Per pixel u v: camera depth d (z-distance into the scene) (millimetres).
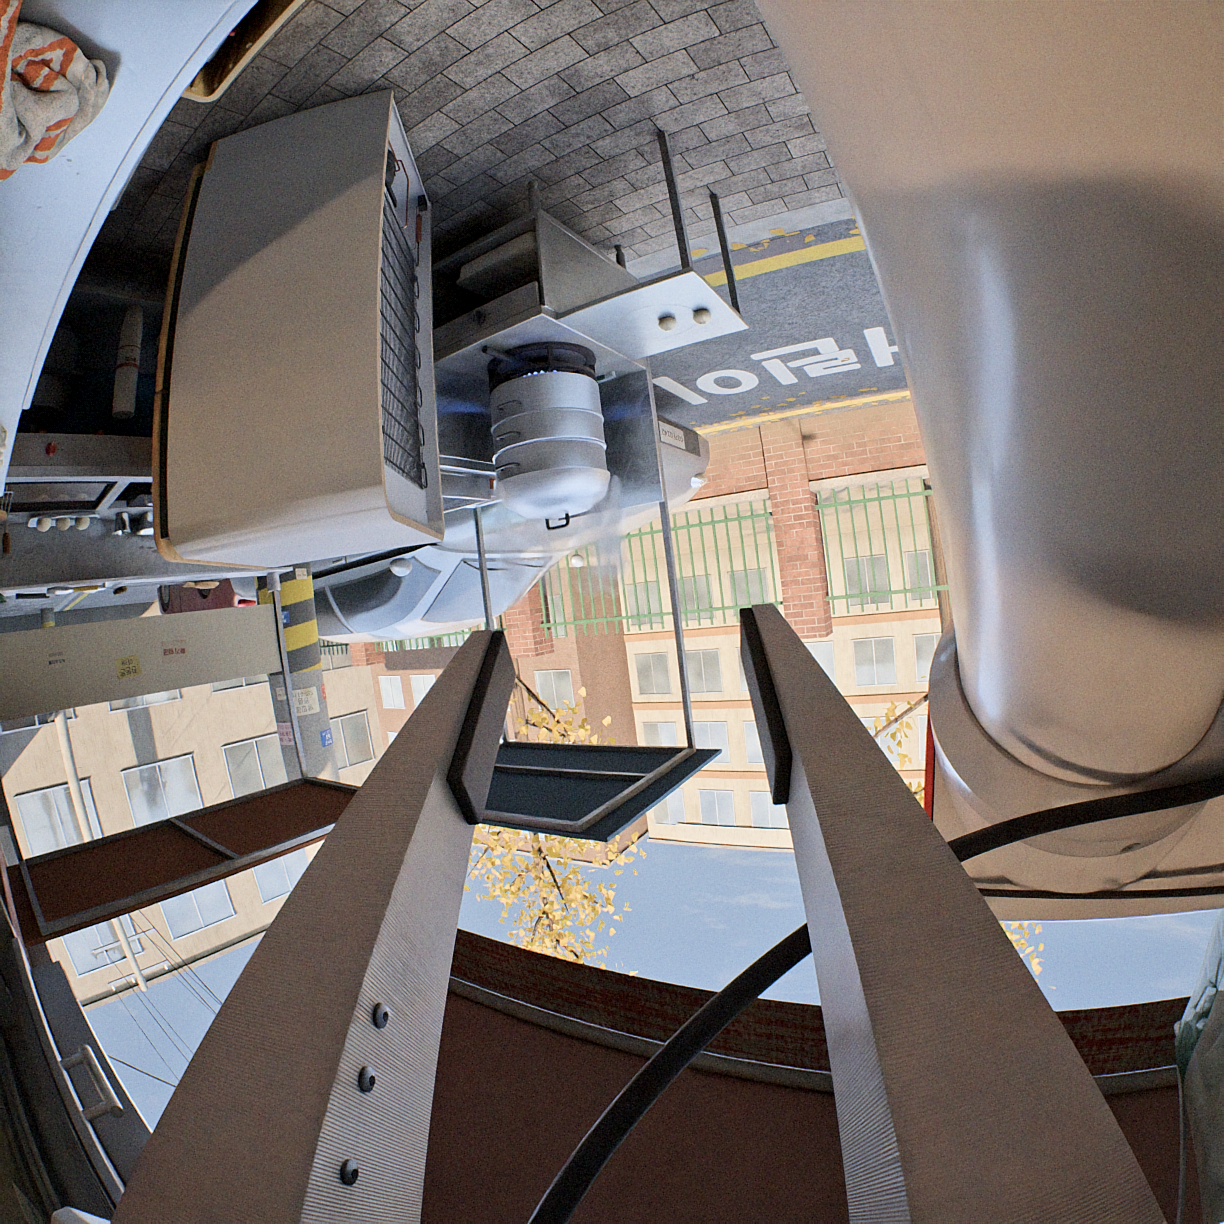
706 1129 950
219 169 957
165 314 966
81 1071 470
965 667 155
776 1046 1052
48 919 886
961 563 123
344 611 4022
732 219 1852
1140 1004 690
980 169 53
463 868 71
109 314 1223
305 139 979
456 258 1673
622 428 2095
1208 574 75
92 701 1495
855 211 85
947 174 58
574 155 1421
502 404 1684
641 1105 82
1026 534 94
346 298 1015
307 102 951
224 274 979
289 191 985
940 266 71
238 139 956
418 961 54
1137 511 74
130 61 162
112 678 1574
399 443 1248
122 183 280
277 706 2880
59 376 1133
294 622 2887
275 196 982
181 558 1072
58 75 125
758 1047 1072
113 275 1284
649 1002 1192
